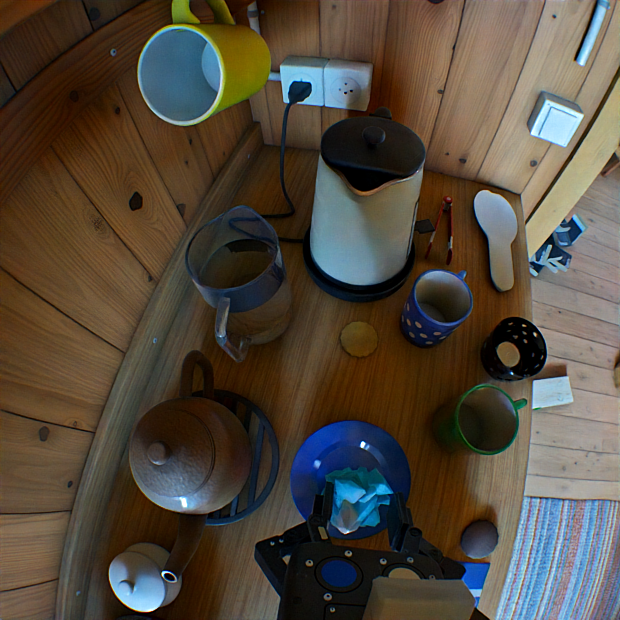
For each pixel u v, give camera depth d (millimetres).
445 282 422
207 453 280
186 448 275
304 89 459
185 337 476
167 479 264
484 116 473
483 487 376
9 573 189
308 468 386
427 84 455
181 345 471
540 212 597
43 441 272
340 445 402
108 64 228
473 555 333
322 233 419
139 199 364
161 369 456
